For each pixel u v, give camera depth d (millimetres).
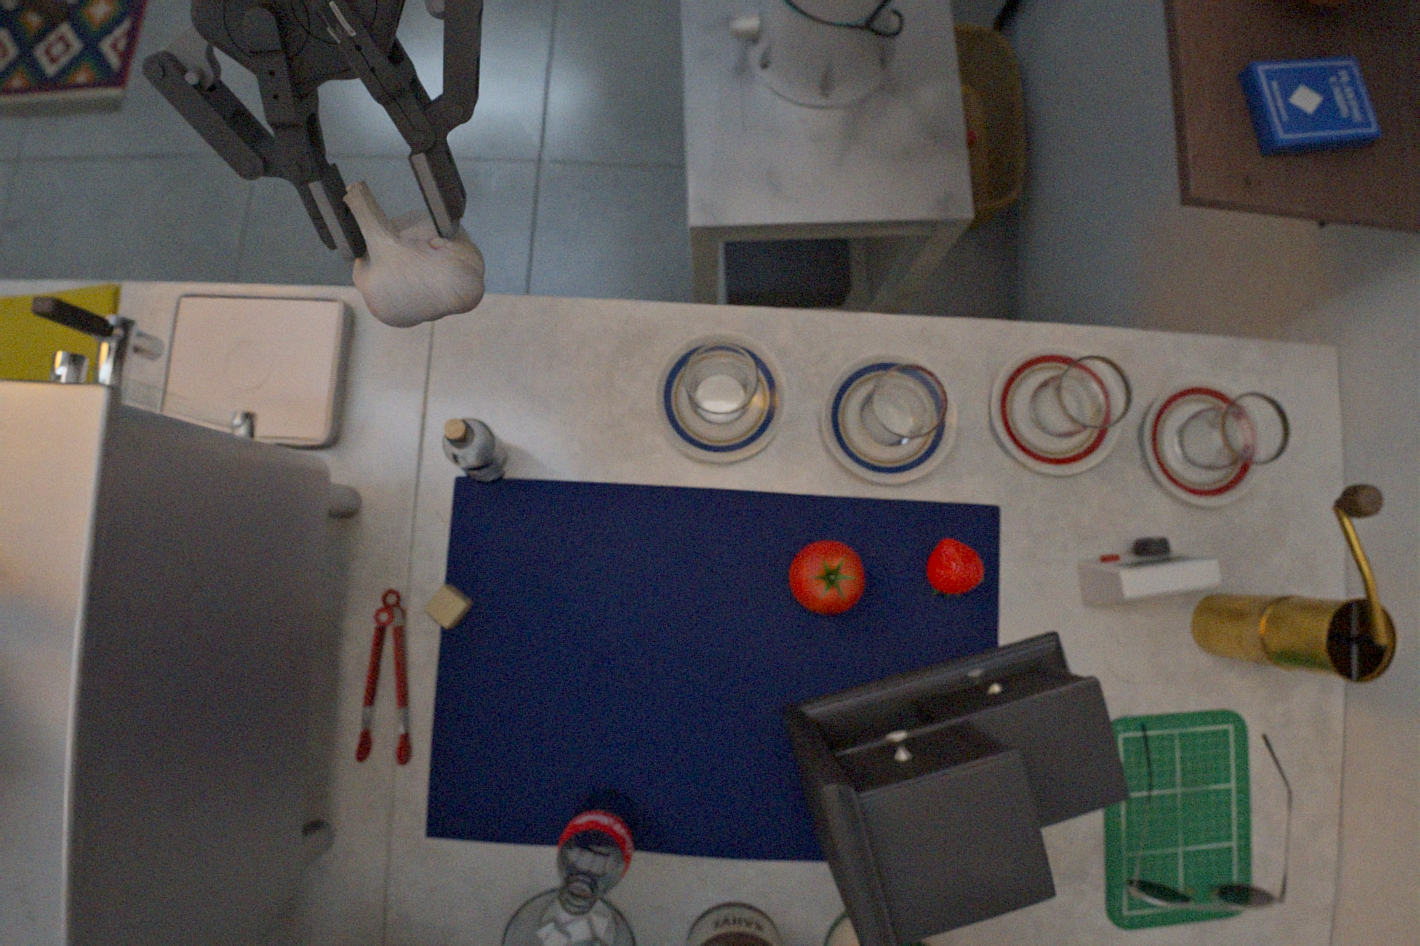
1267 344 712
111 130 1674
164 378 685
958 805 456
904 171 855
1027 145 1567
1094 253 1256
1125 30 1156
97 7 1711
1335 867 653
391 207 1648
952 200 851
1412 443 620
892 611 679
